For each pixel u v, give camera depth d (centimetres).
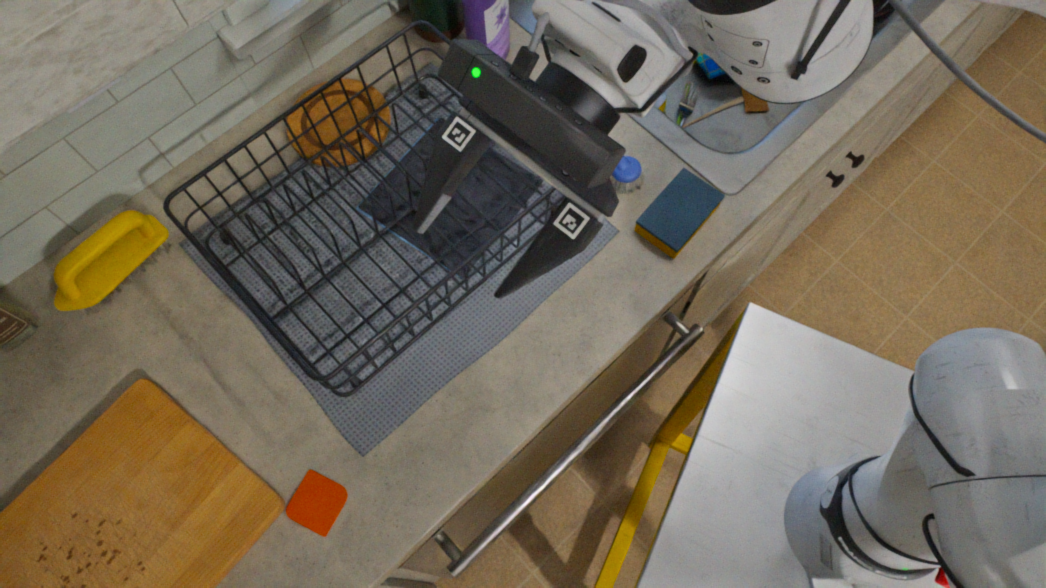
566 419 115.0
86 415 91.9
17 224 93.1
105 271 95.4
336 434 91.2
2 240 93.1
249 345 95.5
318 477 88.9
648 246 101.3
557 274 99.2
